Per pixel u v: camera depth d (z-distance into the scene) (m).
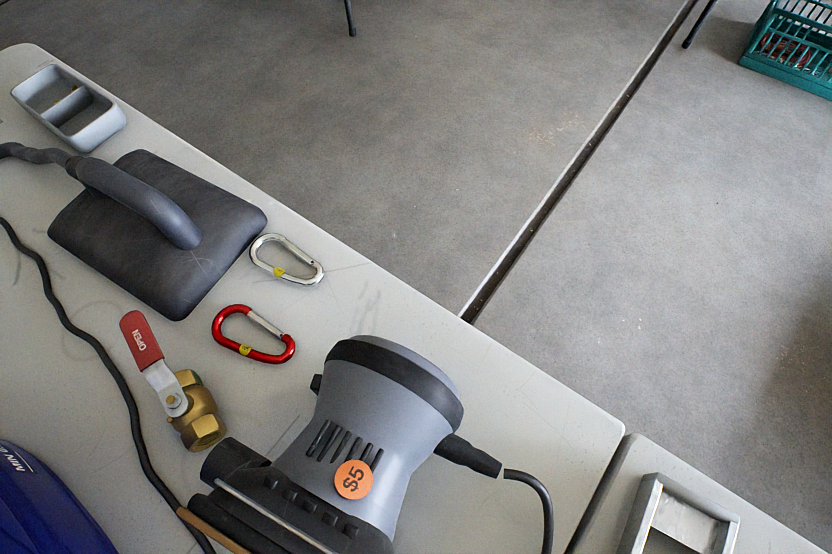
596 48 1.707
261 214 0.416
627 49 1.702
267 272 0.393
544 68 1.652
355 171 1.424
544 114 1.531
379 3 1.891
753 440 0.999
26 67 0.562
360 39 1.766
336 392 0.264
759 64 1.604
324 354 0.360
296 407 0.340
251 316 0.370
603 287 1.202
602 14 1.820
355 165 1.437
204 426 0.307
